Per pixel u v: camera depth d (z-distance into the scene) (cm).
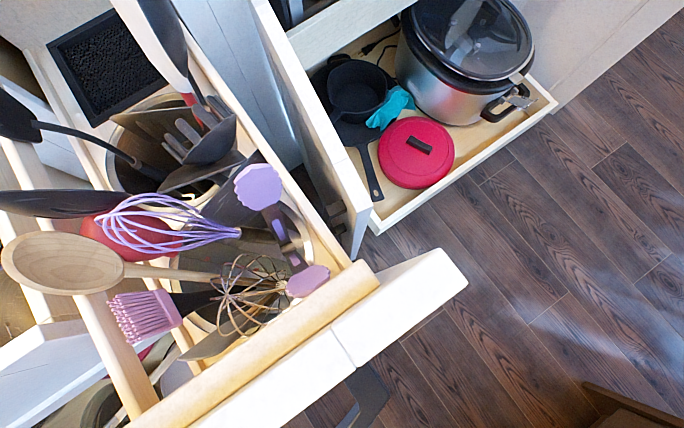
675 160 100.6
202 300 31.1
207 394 12.4
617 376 86.6
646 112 104.8
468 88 65.0
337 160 28.9
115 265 24.3
